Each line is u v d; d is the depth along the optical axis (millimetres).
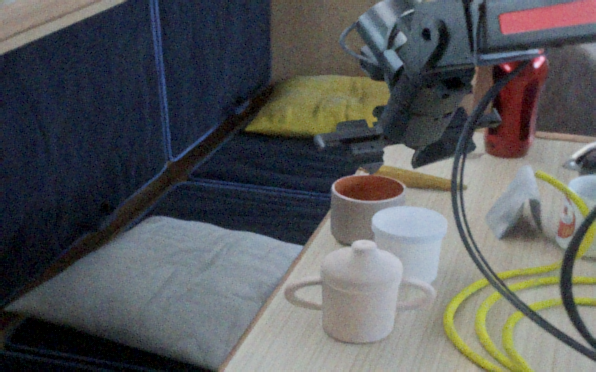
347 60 2248
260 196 1730
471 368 803
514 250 1007
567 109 1920
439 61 674
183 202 1699
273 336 847
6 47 1149
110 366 1240
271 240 1410
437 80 716
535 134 1245
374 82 2109
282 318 875
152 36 1608
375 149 806
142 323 1207
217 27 1869
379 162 815
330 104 1974
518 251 1005
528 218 1081
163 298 1230
